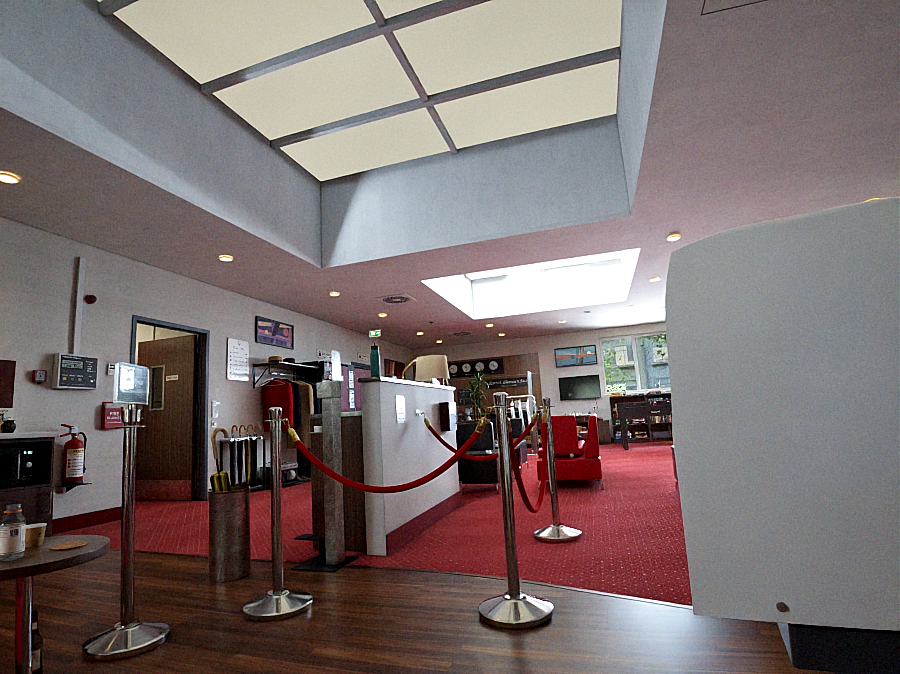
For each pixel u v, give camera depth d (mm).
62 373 4095
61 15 2884
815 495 725
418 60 3994
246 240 4728
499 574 2464
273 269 5662
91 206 3770
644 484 4950
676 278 828
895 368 672
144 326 6357
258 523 4120
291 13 3420
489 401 11950
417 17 3452
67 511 4070
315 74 4075
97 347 4522
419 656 1640
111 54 3230
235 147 4449
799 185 4160
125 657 1685
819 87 2799
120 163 3248
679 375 814
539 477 5040
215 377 5985
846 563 711
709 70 2636
